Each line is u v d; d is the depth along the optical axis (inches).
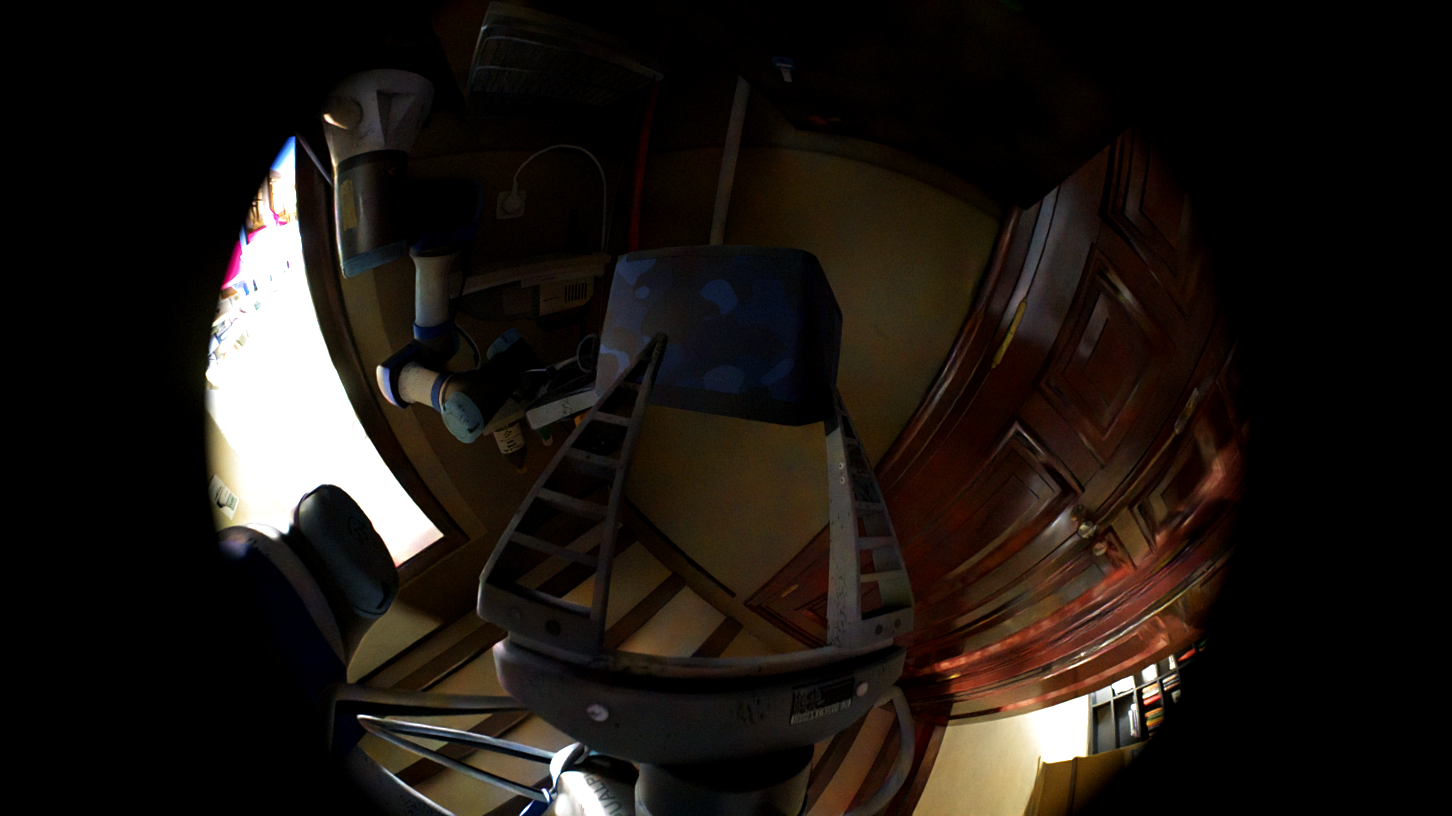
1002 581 12.04
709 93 10.16
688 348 4.95
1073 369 6.14
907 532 17.18
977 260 8.20
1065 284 4.79
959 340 10.34
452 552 22.24
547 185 14.19
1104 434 4.99
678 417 27.82
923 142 5.24
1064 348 6.17
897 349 13.48
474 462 22.99
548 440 28.47
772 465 22.88
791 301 4.47
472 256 12.88
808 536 23.63
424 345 8.74
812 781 16.18
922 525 15.92
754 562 30.69
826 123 7.33
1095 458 5.53
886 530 4.10
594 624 2.15
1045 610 8.57
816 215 12.59
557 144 11.59
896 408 14.86
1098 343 4.18
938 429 13.35
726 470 26.65
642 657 2.33
